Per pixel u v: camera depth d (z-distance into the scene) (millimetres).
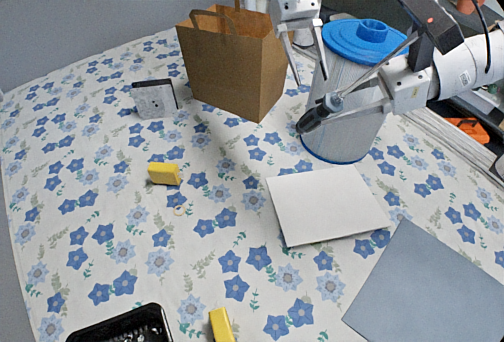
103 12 1019
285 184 675
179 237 596
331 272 548
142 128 815
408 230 599
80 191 671
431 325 471
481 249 567
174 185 683
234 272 549
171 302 511
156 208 642
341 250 577
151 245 584
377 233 601
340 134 641
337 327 482
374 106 350
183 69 1019
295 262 561
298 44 1069
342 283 533
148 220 622
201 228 609
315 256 569
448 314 481
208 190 674
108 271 546
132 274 543
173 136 793
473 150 723
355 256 568
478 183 686
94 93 933
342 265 556
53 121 843
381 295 512
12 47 877
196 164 726
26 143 781
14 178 696
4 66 898
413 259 556
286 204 632
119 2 1032
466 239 584
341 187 665
